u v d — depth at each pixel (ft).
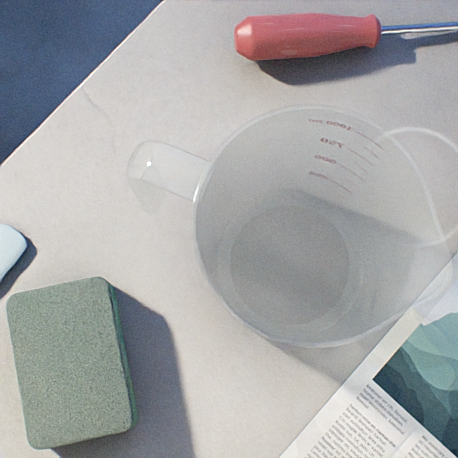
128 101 1.865
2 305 1.782
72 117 1.858
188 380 1.757
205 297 1.788
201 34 1.895
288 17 1.800
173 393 1.752
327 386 1.756
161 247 1.807
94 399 1.645
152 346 1.769
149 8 4.916
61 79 4.835
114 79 1.874
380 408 1.747
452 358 1.766
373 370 1.760
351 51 1.890
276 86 1.874
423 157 1.847
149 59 1.883
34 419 1.638
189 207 1.823
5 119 4.790
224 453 1.731
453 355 1.767
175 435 1.737
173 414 1.744
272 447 1.734
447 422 1.742
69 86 4.827
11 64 4.849
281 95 1.870
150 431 1.738
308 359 1.766
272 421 1.743
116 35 4.885
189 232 1.813
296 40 1.795
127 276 1.795
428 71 1.882
